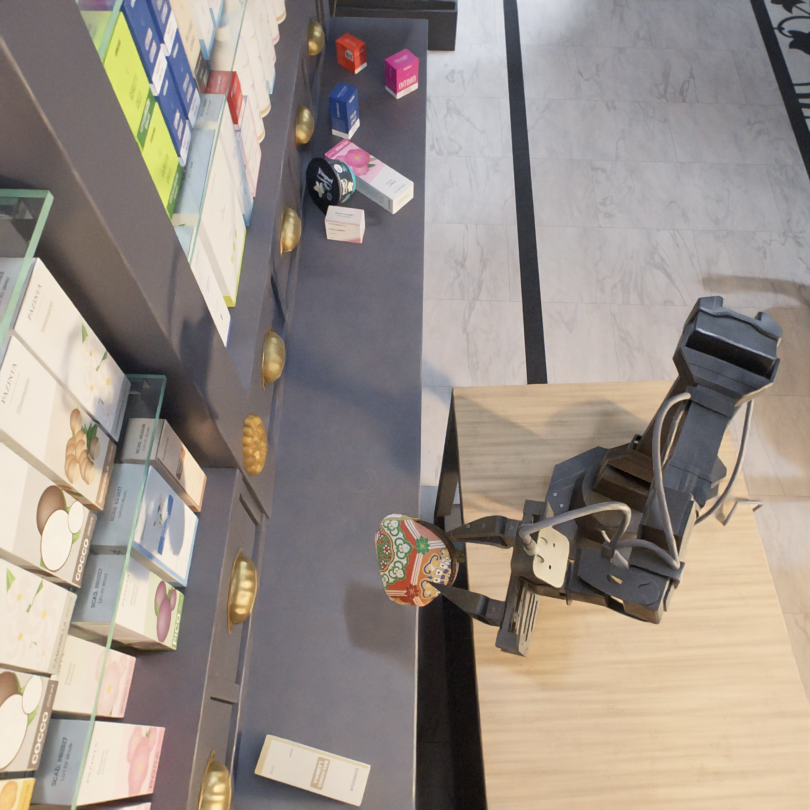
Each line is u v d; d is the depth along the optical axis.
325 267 1.341
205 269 0.872
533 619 0.681
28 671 0.526
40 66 0.396
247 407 0.927
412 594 0.730
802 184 2.514
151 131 0.697
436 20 2.713
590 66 2.800
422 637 1.765
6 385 0.458
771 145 2.604
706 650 1.013
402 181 1.391
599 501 1.031
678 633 1.024
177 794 0.729
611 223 2.415
